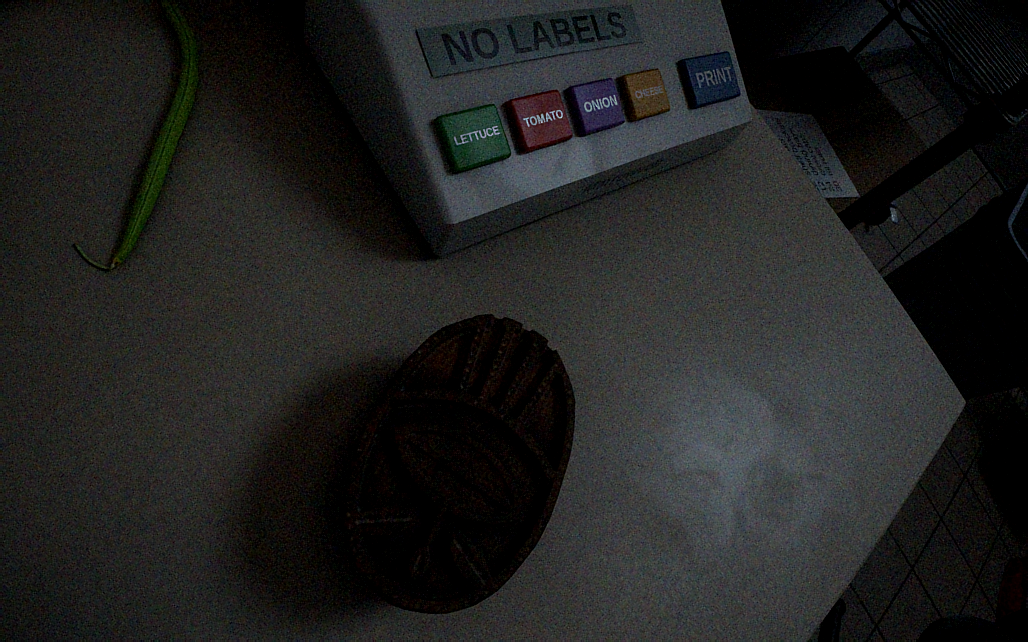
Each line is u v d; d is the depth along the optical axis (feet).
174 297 0.561
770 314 0.886
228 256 0.601
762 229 0.969
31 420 0.463
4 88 0.567
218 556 0.484
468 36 0.622
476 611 0.549
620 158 0.761
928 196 6.561
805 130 3.587
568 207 0.818
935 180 6.851
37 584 0.413
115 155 0.595
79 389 0.491
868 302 1.005
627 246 0.830
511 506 0.487
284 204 0.651
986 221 2.974
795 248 0.983
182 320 0.555
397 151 0.633
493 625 0.549
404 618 0.522
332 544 0.526
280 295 0.606
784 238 0.983
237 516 0.504
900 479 0.851
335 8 0.612
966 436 4.914
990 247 2.699
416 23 0.588
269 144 0.676
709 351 0.805
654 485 0.682
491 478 0.495
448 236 0.643
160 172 0.588
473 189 0.632
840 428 0.844
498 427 0.524
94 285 0.533
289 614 0.487
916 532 4.162
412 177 0.629
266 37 0.742
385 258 0.672
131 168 0.596
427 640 0.521
